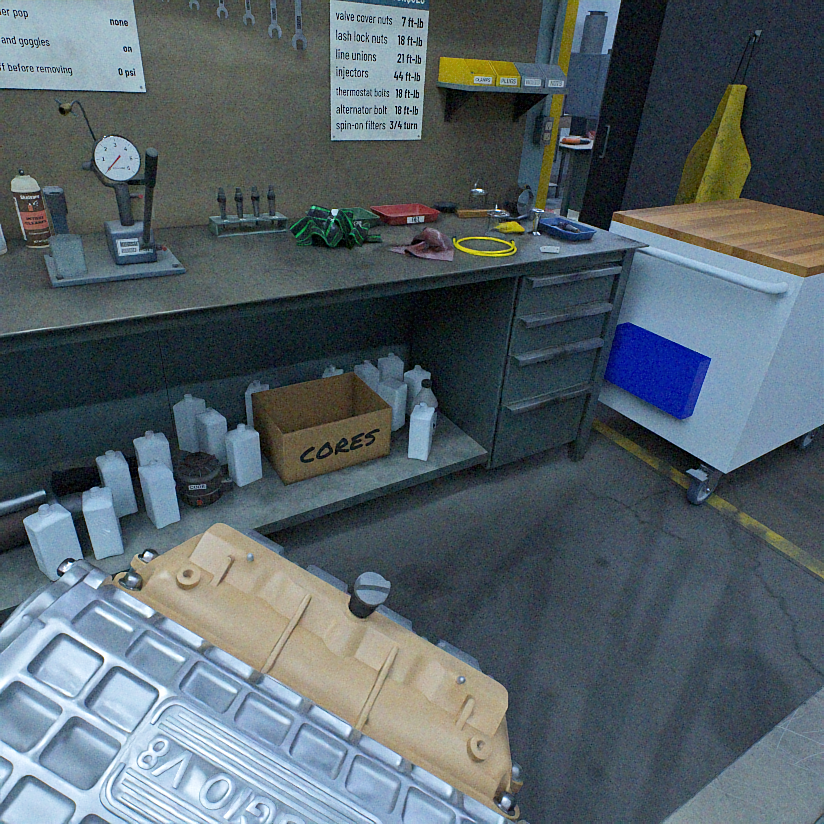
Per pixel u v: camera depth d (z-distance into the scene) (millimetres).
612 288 2165
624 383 2418
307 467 2010
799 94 2917
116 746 652
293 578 934
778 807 537
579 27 7266
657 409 2398
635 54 3571
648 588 1945
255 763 658
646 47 3569
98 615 733
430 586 1895
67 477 1941
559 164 8079
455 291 2199
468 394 2275
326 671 876
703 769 1449
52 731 623
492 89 2049
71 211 1742
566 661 1688
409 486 2097
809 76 2865
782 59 2946
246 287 1479
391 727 862
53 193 1364
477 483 2370
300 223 1840
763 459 2645
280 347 2331
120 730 643
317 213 1892
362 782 705
